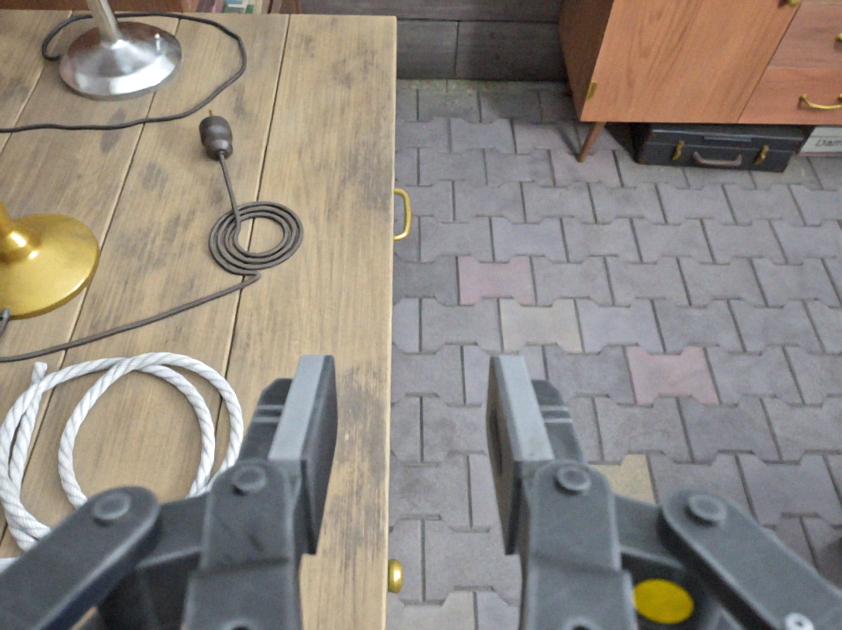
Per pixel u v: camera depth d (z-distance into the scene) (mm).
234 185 708
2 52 829
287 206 693
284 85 806
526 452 107
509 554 115
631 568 94
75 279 618
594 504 95
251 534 89
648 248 1746
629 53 1552
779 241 1775
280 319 612
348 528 505
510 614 1229
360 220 684
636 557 93
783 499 1367
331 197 702
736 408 1484
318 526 117
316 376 127
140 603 93
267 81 810
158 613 95
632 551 93
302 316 614
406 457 1398
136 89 778
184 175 715
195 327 604
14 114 763
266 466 102
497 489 126
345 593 478
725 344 1581
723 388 1514
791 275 1706
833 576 1282
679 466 1404
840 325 1621
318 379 127
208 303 620
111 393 564
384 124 770
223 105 782
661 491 1371
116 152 732
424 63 2068
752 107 1689
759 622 79
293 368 583
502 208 1814
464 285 1661
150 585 92
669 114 1705
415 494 1354
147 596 93
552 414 124
